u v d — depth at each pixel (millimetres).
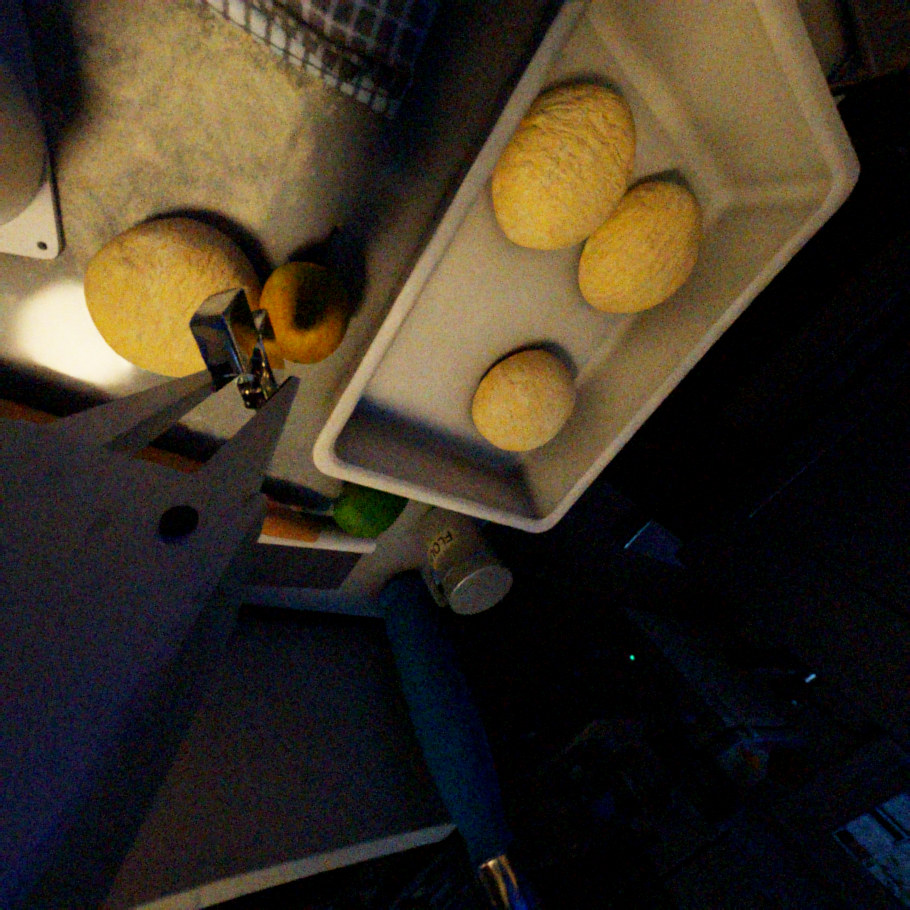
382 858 3876
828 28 321
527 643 2058
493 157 217
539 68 204
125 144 226
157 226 225
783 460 652
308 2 179
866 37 296
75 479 68
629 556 2535
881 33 297
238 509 74
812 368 626
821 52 328
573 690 1419
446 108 265
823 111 266
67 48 204
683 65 273
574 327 384
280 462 359
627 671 2601
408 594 459
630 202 311
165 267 221
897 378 593
